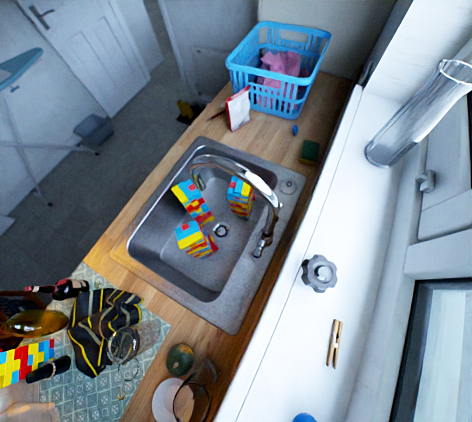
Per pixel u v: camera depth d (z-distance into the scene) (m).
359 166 0.425
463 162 0.273
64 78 1.696
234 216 0.881
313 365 0.279
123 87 2.162
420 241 0.299
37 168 1.800
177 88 2.371
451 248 0.216
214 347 0.491
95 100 1.963
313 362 0.280
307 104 0.862
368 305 0.309
